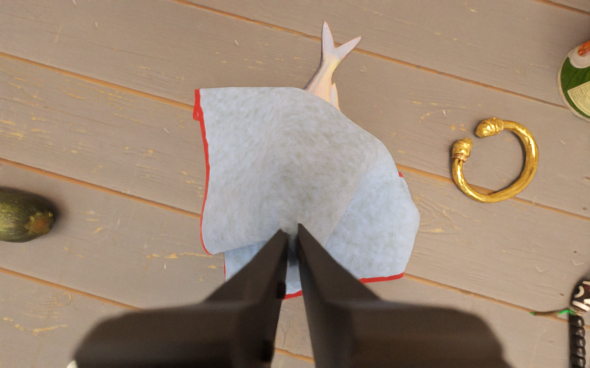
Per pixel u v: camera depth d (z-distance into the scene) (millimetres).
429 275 227
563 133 234
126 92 234
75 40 236
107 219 228
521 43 238
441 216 230
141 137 232
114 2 238
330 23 238
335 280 79
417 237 229
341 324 55
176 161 231
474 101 235
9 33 236
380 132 233
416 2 240
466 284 227
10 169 230
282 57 236
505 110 235
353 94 235
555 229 230
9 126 232
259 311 68
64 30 237
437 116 235
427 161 232
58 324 223
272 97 208
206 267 226
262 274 82
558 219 230
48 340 223
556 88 236
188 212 229
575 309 220
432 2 240
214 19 238
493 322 225
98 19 237
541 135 234
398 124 234
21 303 224
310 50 237
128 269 226
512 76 237
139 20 238
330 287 75
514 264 228
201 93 223
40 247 227
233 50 237
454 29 239
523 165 233
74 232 227
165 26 237
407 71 236
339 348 58
